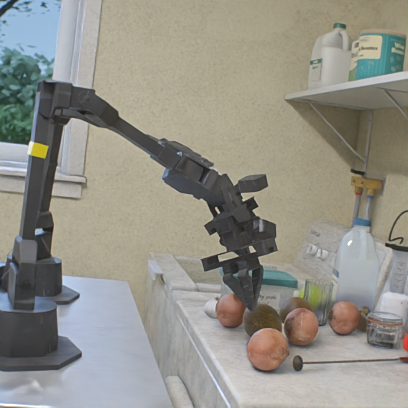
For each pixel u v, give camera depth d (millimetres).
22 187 2342
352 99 2179
